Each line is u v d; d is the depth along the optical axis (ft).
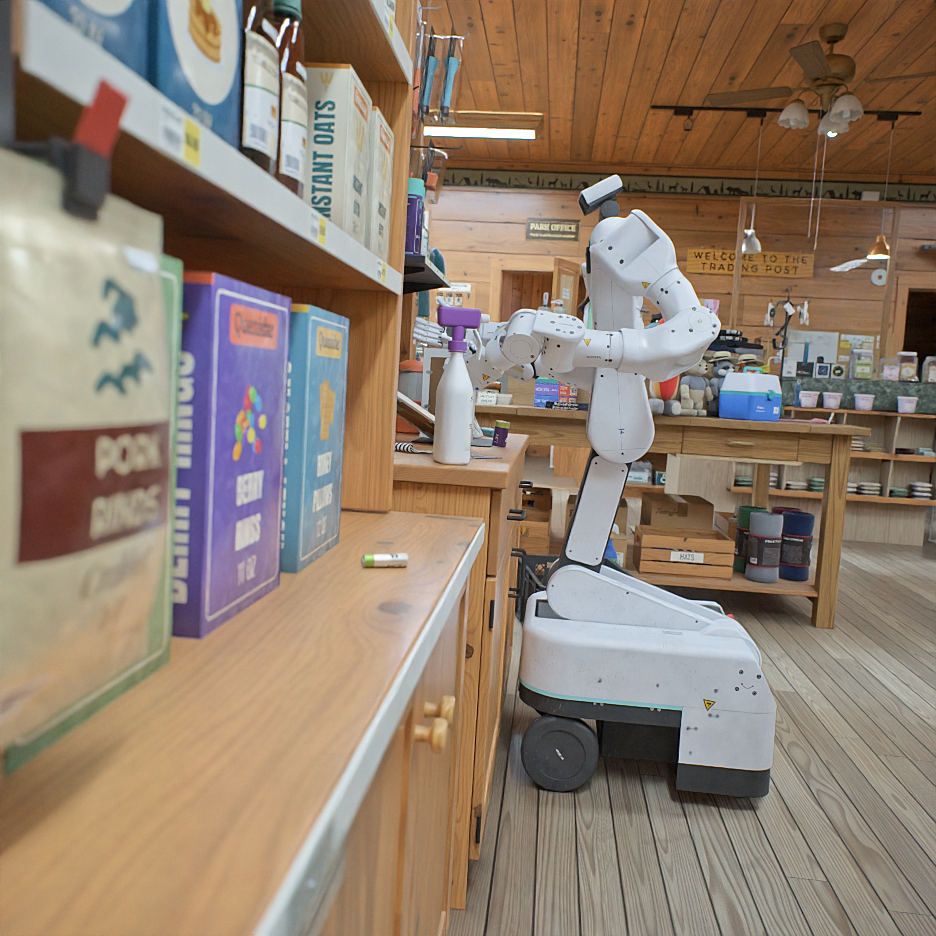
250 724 1.725
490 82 20.756
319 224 2.848
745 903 5.618
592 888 5.675
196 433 2.202
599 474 7.346
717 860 6.114
